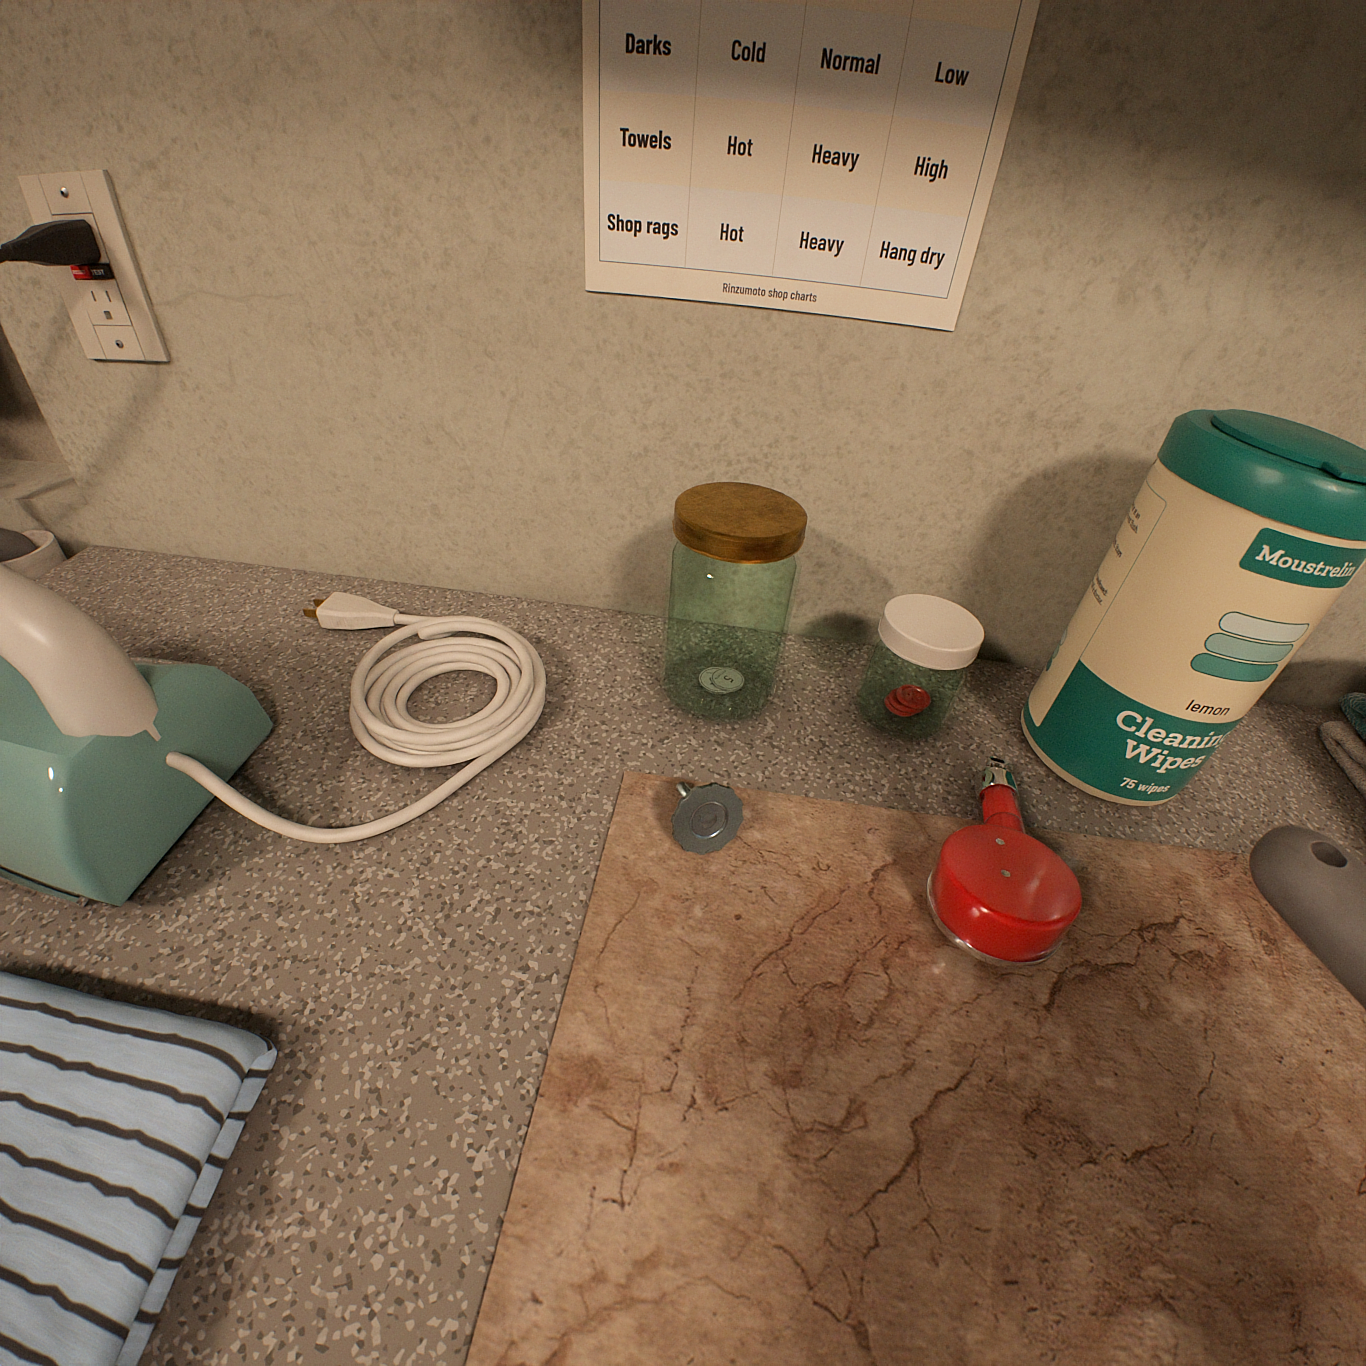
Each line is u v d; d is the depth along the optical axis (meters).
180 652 0.395
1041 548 0.405
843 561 0.432
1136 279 0.302
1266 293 0.294
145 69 0.293
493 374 0.382
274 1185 0.190
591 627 0.448
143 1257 0.154
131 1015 0.209
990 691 0.422
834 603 0.454
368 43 0.281
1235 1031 0.245
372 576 0.495
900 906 0.287
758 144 0.291
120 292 0.369
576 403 0.387
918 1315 0.173
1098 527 0.390
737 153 0.294
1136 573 0.293
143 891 0.266
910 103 0.271
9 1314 0.136
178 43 0.285
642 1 0.260
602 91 0.284
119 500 0.479
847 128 0.281
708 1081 0.225
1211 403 0.333
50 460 0.550
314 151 0.314
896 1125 0.216
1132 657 0.302
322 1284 0.171
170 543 0.501
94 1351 0.134
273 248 0.348
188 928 0.255
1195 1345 0.163
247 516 0.474
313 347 0.384
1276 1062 0.234
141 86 0.298
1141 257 0.296
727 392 0.371
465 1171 0.199
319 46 0.283
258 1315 0.163
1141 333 0.318
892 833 0.320
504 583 0.482
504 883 0.286
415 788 0.325
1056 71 0.255
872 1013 0.248
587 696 0.390
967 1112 0.220
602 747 0.357
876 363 0.349
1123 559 0.302
